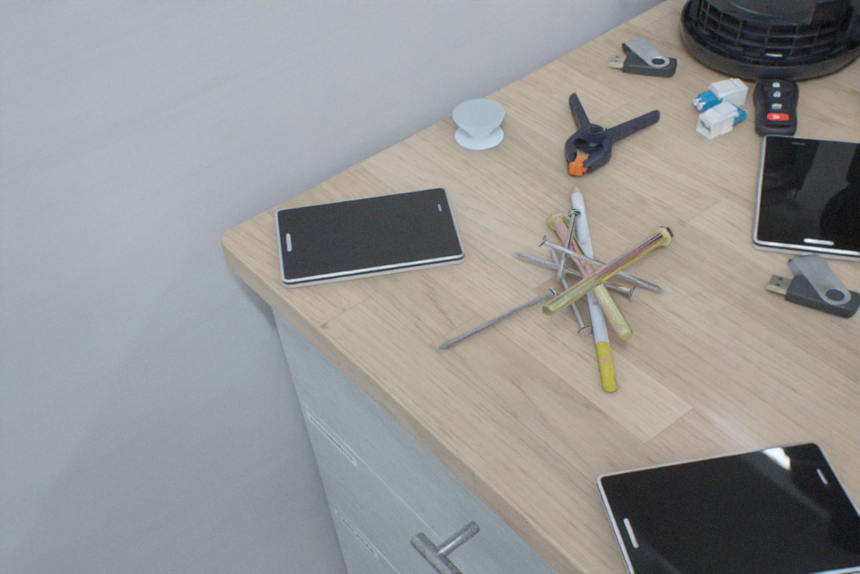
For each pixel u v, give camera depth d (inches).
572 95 31.60
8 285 26.52
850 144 29.76
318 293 27.16
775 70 31.75
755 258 27.23
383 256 27.57
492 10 31.92
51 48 23.36
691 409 23.91
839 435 23.24
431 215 28.63
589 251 27.32
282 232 28.45
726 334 25.44
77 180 25.87
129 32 24.32
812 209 27.96
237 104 27.62
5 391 28.65
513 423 23.87
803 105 31.65
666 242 27.41
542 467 22.99
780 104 31.01
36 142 24.52
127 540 36.53
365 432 31.92
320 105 29.60
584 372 24.82
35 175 25.04
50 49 23.36
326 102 29.68
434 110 32.99
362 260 27.51
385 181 30.26
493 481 22.80
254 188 29.91
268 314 33.85
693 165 30.01
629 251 26.39
